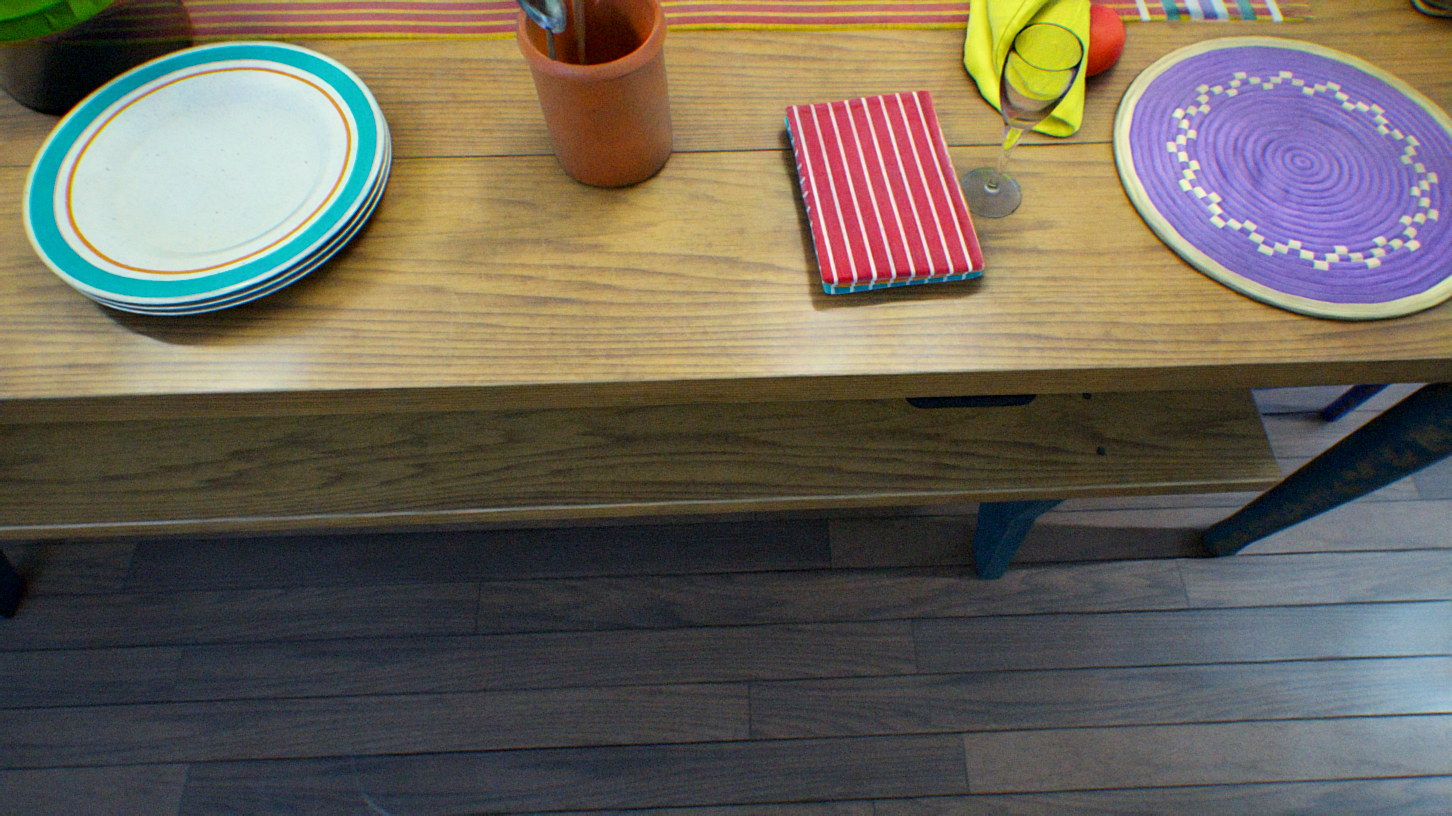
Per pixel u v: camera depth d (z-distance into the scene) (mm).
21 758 1138
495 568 1262
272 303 582
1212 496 1323
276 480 843
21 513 825
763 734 1159
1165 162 639
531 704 1175
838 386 575
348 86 631
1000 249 608
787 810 1117
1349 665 1208
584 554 1273
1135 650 1215
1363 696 1188
